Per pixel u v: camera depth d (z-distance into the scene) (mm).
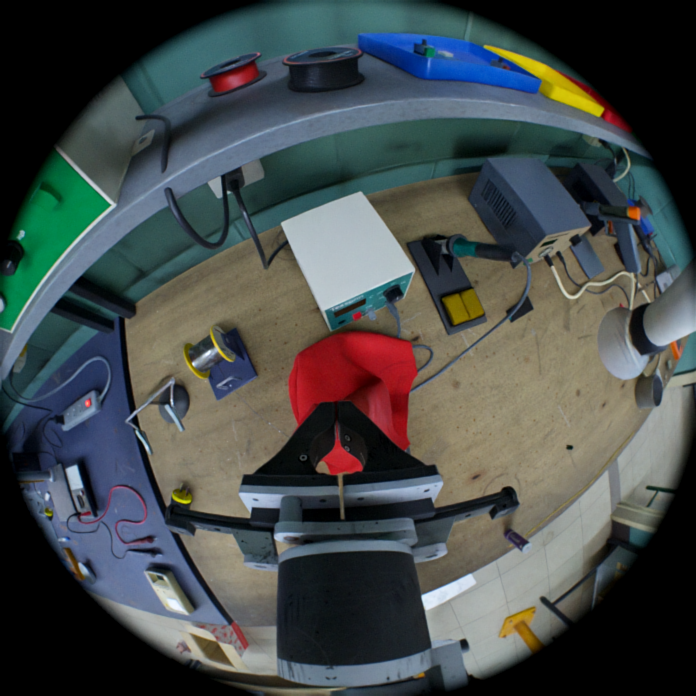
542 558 846
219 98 126
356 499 98
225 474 351
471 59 136
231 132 108
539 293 390
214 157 107
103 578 276
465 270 404
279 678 674
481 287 396
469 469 337
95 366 402
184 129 117
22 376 315
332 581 59
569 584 747
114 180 98
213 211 345
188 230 128
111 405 382
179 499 310
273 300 407
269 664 725
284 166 325
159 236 328
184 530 86
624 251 283
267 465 116
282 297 407
